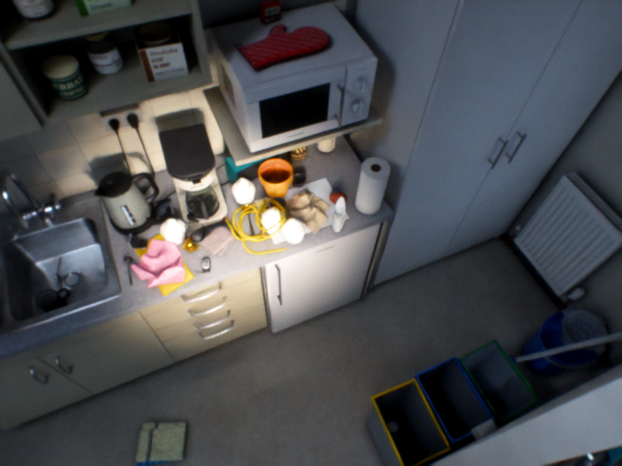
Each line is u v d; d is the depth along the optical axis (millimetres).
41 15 1131
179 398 2334
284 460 2191
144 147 1784
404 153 1778
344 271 2225
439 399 2331
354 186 1978
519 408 2070
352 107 1584
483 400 1975
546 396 2401
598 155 2109
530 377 2454
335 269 2162
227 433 2249
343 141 2126
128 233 1786
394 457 1897
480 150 1894
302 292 2216
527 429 892
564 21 1456
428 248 2532
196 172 1573
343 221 1864
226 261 1750
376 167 1761
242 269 1743
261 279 2140
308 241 1813
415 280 2758
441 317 2630
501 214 2582
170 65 1349
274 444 2229
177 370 2412
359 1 1719
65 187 1853
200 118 1858
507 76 1562
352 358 2479
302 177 1965
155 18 1186
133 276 1701
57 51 1412
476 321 2623
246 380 2395
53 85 1276
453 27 1286
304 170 2019
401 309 2649
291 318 2427
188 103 1776
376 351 2505
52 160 1727
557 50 1563
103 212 1857
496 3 1270
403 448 2235
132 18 1163
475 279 2776
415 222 2190
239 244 1794
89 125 1674
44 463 2152
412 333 2570
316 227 1847
